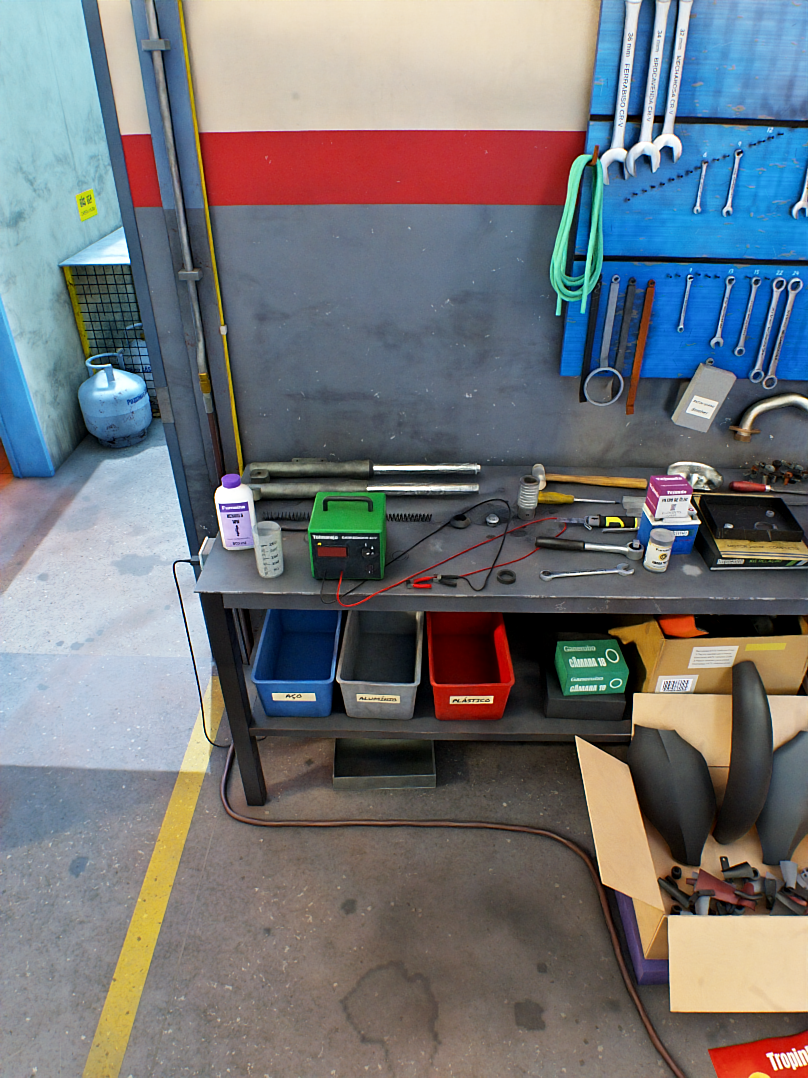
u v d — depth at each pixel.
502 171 1.618
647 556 1.605
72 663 2.505
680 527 1.621
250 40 1.480
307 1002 1.597
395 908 1.782
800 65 1.426
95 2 1.439
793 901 1.651
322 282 1.774
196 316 1.767
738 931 1.474
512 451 2.031
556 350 1.858
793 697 1.788
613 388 1.845
